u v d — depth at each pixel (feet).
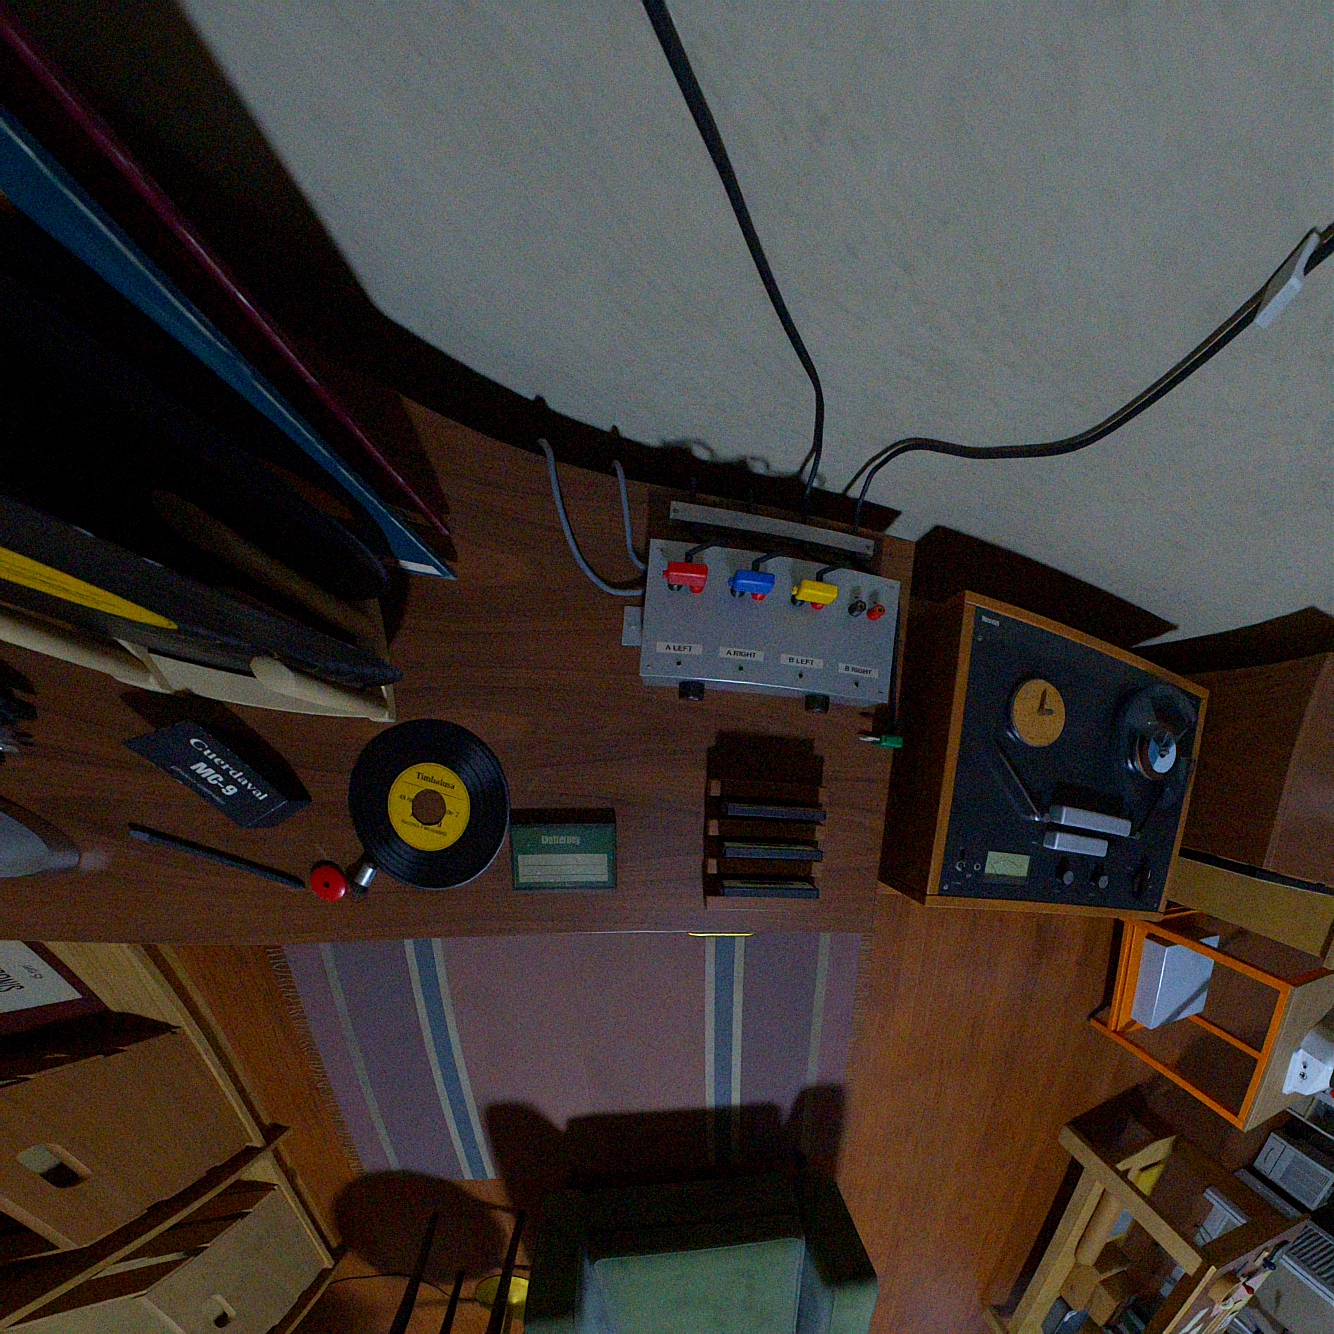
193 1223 3.282
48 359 0.654
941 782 1.781
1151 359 0.962
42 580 0.800
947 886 1.947
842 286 0.891
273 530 0.851
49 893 1.223
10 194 0.605
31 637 0.953
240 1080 3.340
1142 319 0.909
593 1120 4.575
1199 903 3.932
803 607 1.361
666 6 0.725
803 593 1.241
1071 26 0.702
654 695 1.519
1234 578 1.599
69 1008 2.663
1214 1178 5.907
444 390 1.224
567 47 0.766
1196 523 1.360
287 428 0.748
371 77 0.848
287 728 1.203
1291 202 0.818
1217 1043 7.295
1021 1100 6.203
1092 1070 6.426
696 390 1.110
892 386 1.048
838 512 1.645
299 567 0.965
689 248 0.882
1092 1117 6.857
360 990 3.455
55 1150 2.503
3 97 0.634
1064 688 1.752
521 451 1.123
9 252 0.663
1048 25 0.701
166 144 1.012
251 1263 3.311
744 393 1.105
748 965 4.432
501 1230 4.770
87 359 0.631
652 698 1.521
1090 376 0.990
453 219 0.938
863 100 0.743
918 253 0.845
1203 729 2.171
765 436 1.238
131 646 1.060
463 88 0.822
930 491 1.432
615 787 1.603
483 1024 3.914
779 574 1.300
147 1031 2.858
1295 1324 8.170
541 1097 4.328
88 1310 2.930
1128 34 0.707
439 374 1.189
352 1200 4.112
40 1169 2.798
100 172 0.654
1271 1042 3.584
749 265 0.885
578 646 1.380
